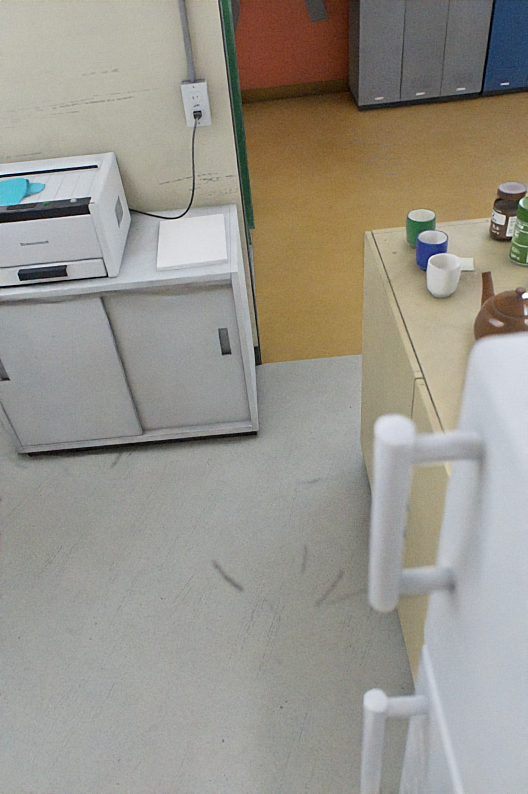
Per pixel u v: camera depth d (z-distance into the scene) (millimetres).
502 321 1158
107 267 1859
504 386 342
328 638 1756
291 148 4364
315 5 4679
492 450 352
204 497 2163
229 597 1876
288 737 1578
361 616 1794
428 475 1194
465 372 1226
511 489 329
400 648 1717
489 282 1265
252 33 4816
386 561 436
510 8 4332
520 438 317
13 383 2106
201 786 1516
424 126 4432
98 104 1951
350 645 1735
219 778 1525
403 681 1652
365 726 642
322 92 5115
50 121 1979
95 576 1972
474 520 400
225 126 2009
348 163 4093
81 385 2124
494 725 401
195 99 1911
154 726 1626
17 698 1713
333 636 1758
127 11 1791
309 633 1771
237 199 2172
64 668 1762
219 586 1906
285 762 1537
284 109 4952
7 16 1789
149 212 2188
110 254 1832
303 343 2746
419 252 1467
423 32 4403
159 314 1978
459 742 501
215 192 2152
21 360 2044
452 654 495
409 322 1360
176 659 1751
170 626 1825
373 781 733
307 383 2549
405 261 1542
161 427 2306
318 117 4755
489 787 428
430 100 4739
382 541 422
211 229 2027
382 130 4451
